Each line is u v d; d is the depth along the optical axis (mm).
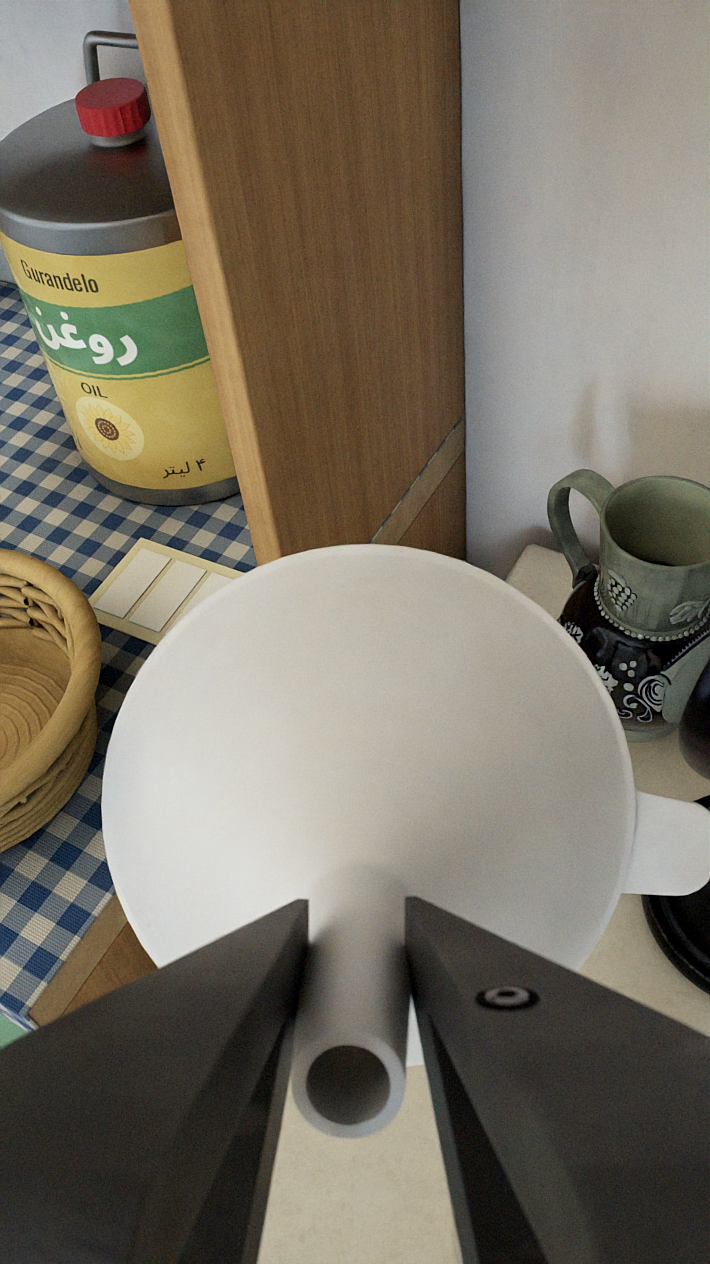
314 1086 117
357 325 543
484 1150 108
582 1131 72
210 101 383
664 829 232
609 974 554
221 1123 88
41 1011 496
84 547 671
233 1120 93
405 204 544
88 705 505
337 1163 507
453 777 182
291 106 428
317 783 177
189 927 205
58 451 732
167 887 208
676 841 233
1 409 767
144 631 622
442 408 683
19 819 518
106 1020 94
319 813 172
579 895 213
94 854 533
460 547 812
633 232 567
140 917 227
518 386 685
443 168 568
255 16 389
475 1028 96
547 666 216
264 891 174
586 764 213
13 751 571
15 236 558
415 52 500
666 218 552
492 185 589
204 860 192
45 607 564
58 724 493
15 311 846
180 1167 74
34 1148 70
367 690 192
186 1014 96
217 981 105
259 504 530
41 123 596
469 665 204
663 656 568
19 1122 74
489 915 183
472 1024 97
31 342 817
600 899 223
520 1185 81
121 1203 65
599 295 606
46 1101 77
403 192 537
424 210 565
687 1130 72
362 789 174
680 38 484
